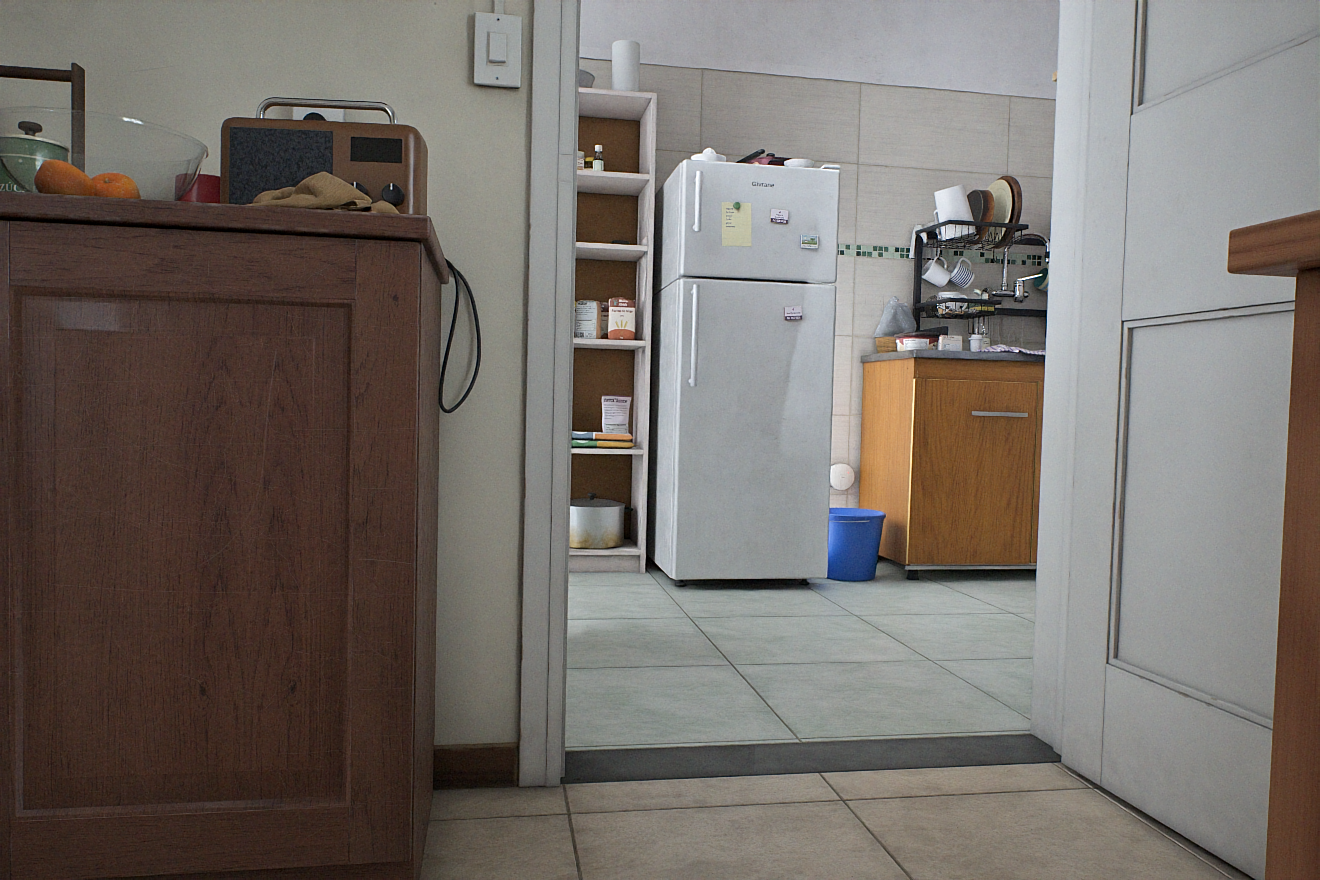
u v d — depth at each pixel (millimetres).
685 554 3306
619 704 2047
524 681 1584
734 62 3931
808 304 3341
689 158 3912
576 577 3525
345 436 1109
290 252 1082
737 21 3929
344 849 1122
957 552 3620
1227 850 1368
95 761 1072
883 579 3644
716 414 3303
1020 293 4088
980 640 2705
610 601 3112
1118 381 1611
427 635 1345
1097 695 1650
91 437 1056
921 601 3240
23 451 1051
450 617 1571
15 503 1047
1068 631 1731
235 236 1071
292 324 1090
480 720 1587
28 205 1021
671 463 3367
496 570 1581
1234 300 1372
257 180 1247
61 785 1069
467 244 1549
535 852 1365
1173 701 1476
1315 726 567
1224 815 1375
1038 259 4197
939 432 3586
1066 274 1831
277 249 1080
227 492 1083
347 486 1109
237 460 1083
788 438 3351
